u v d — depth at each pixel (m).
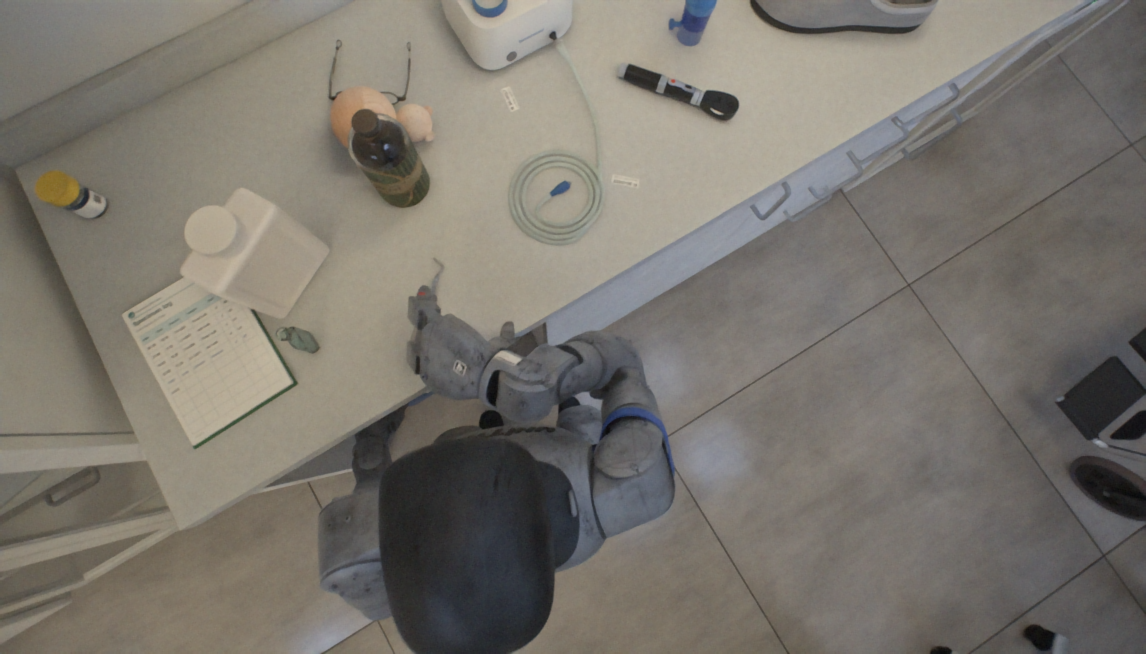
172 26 0.760
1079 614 1.560
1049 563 1.584
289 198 0.797
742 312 1.701
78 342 0.777
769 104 0.836
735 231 1.265
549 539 0.359
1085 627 1.554
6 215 0.781
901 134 1.331
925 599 1.561
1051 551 1.590
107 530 1.098
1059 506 1.612
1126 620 1.559
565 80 0.838
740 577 1.563
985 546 1.589
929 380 1.672
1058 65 1.871
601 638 1.529
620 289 1.097
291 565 1.550
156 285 0.771
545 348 0.585
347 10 0.853
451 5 0.779
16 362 0.663
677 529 1.584
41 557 1.016
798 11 0.822
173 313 0.757
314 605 1.532
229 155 0.808
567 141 0.820
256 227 0.623
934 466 1.627
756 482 1.611
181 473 0.727
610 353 0.649
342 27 0.848
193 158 0.806
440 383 0.584
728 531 1.585
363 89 0.741
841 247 1.743
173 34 0.771
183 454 0.731
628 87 0.837
